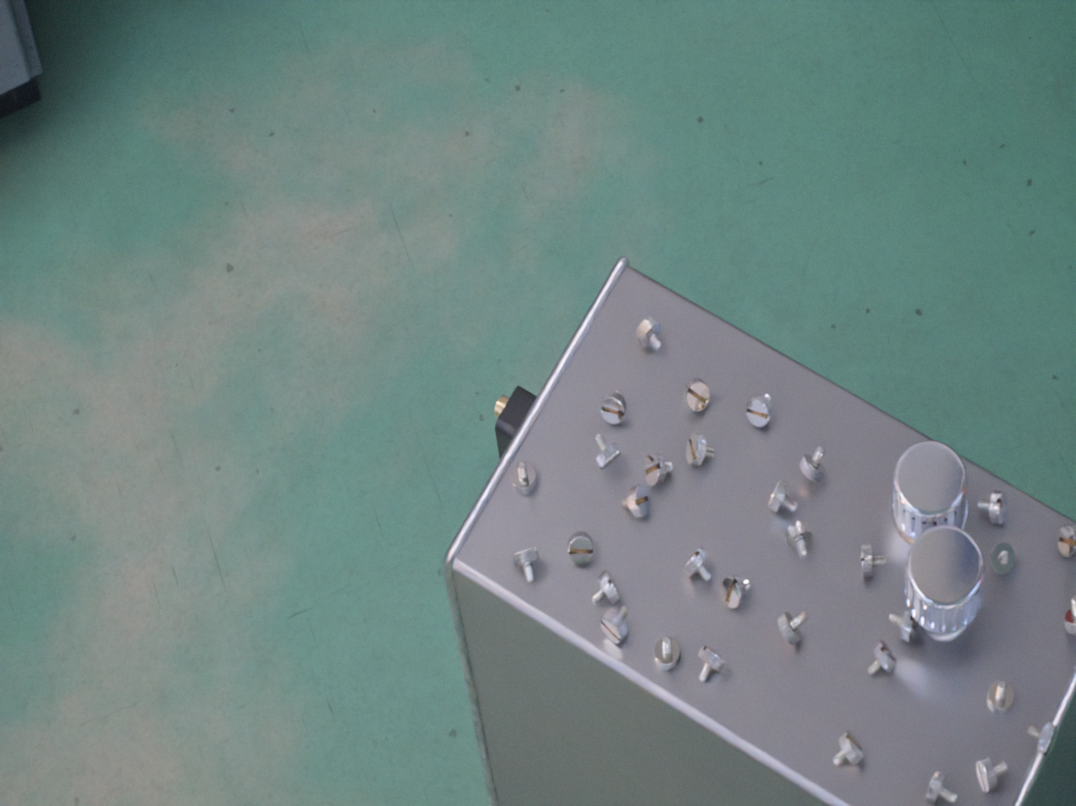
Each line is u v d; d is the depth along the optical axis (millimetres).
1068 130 2394
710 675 1558
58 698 2226
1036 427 2251
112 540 2294
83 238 2452
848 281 2341
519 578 1602
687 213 2393
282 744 2185
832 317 2325
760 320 2331
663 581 1590
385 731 2181
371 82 2502
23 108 2535
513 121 2462
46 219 2468
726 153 2420
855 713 1536
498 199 2422
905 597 1543
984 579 1568
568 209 2409
